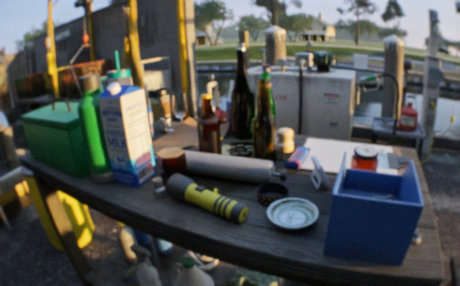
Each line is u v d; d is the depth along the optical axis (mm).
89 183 681
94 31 4210
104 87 3281
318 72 2353
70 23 4454
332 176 668
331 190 608
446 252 1275
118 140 625
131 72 2825
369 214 362
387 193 559
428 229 429
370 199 354
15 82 4959
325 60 2317
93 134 627
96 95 622
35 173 812
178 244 619
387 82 2884
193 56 3669
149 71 3536
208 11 38392
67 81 3802
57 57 4983
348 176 589
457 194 1826
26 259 1356
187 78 3688
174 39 3582
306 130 2359
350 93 2084
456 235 1386
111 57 4214
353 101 2131
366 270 371
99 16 4047
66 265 1384
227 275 1137
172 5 3404
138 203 593
